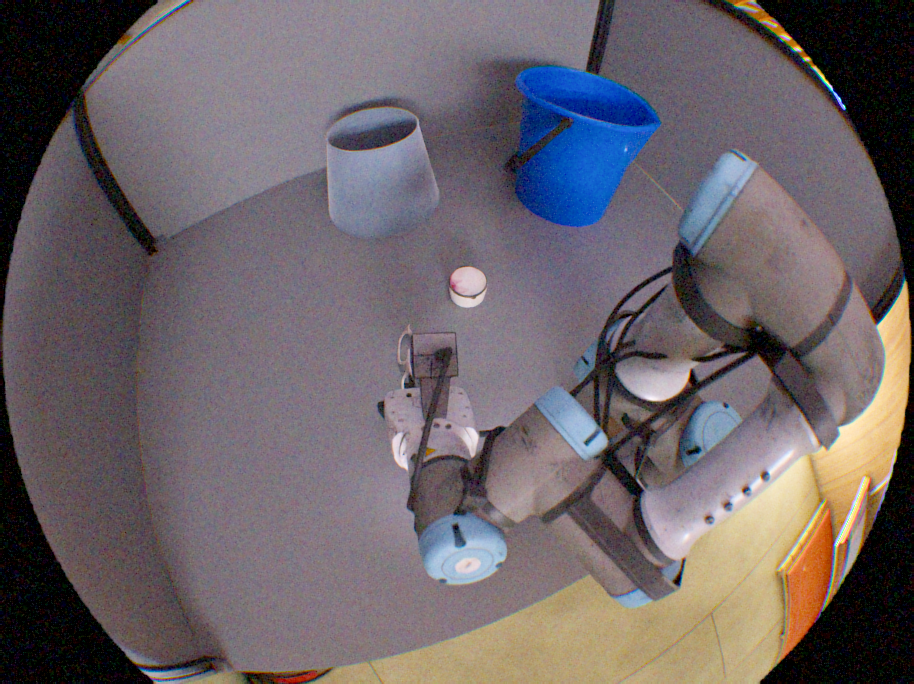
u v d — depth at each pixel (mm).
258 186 734
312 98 608
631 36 575
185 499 433
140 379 523
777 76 281
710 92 486
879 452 506
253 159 665
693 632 809
